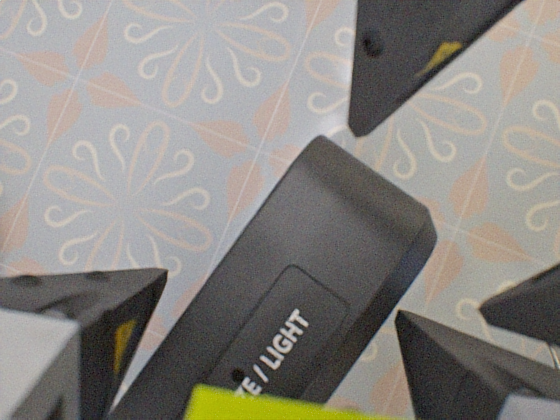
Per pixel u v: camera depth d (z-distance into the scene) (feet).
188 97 0.663
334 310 0.370
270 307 0.374
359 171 0.405
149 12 0.677
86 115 0.671
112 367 0.313
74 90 0.675
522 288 0.274
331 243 0.384
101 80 0.673
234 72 0.661
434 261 0.622
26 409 0.192
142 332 0.386
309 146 0.402
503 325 0.285
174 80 0.666
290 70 0.656
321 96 0.650
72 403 0.247
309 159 0.395
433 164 0.632
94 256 0.654
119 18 0.679
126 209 0.656
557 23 0.635
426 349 0.370
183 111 0.661
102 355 0.294
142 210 0.654
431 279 0.621
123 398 0.386
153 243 0.650
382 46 0.275
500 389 0.265
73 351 0.235
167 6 0.675
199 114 0.660
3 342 0.214
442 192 0.628
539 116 0.627
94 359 0.279
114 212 0.657
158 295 0.425
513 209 0.620
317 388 0.380
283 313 0.373
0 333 0.219
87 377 0.264
